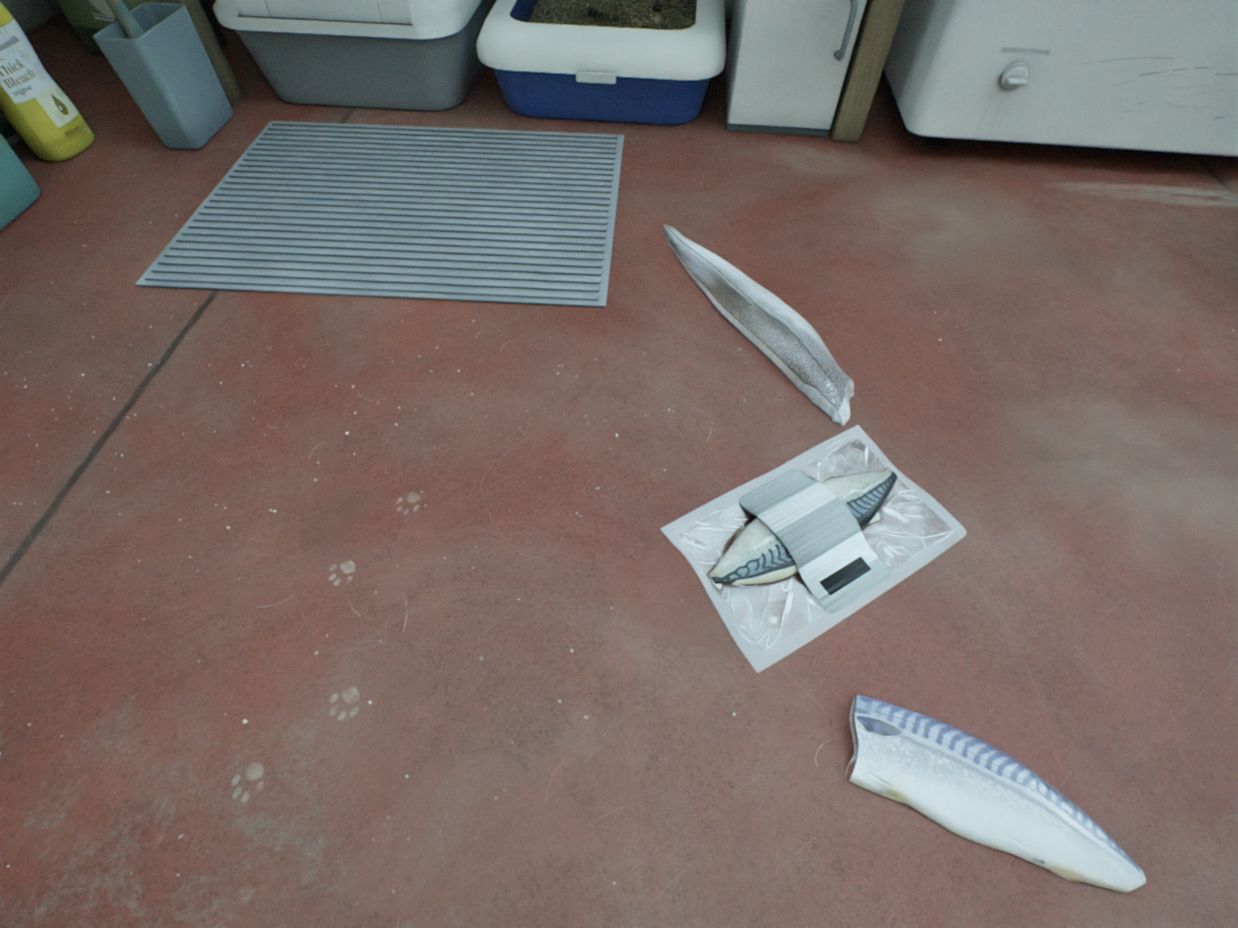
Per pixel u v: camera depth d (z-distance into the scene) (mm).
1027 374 660
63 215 802
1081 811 407
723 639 481
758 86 904
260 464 572
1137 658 477
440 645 474
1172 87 812
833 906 381
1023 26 771
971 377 655
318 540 526
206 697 448
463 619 487
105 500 546
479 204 821
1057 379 656
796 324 671
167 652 467
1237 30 754
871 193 867
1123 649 481
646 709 449
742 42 859
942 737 428
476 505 550
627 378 645
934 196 866
